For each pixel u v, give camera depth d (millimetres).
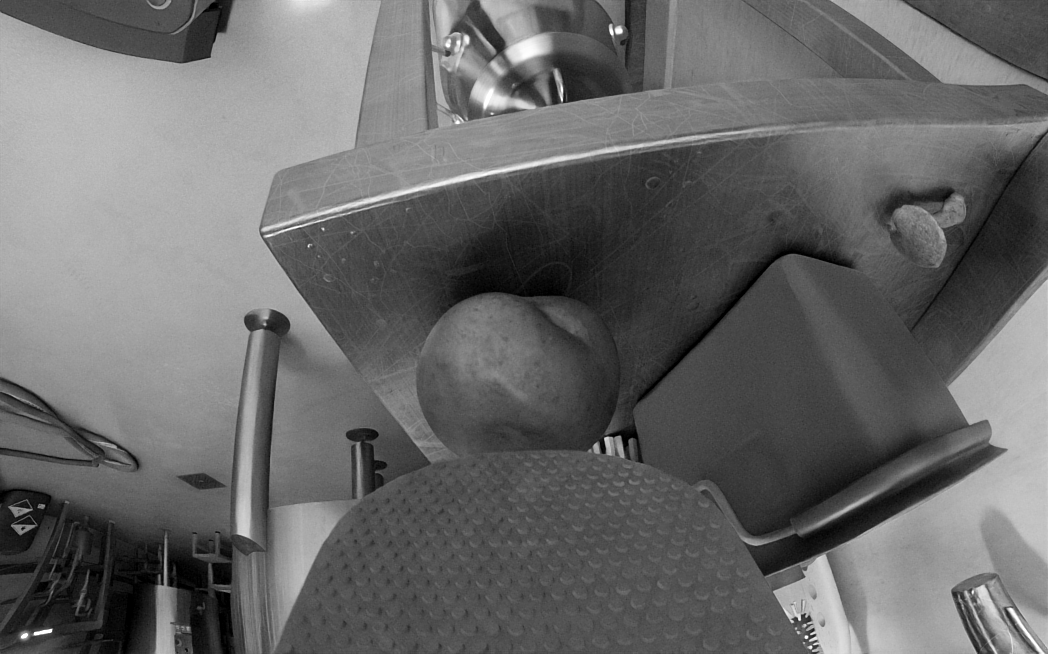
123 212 1001
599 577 91
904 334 222
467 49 598
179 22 538
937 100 186
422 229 180
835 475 182
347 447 2319
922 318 343
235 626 1025
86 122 771
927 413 174
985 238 255
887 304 238
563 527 107
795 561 178
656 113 180
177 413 1796
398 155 178
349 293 199
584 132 175
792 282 221
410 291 206
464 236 187
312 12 797
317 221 166
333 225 169
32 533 2146
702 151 175
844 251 246
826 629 562
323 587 87
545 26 567
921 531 438
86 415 1661
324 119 999
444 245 189
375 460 2499
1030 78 232
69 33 554
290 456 2296
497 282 213
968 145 191
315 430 2121
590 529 106
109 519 2839
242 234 1188
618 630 78
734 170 185
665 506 113
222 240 1184
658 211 197
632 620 79
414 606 84
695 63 794
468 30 593
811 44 338
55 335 1237
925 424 166
